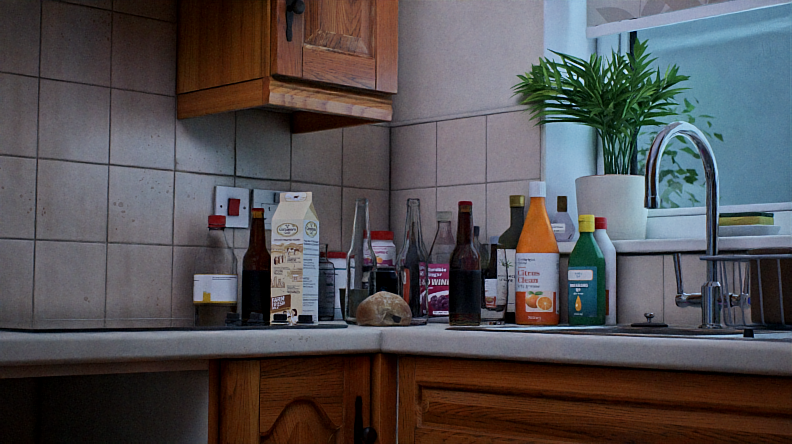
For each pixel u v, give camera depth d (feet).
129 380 6.591
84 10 7.807
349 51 7.970
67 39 7.714
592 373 5.762
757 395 5.147
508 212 8.738
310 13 7.738
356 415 6.650
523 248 7.935
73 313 7.669
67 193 7.671
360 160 9.423
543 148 8.536
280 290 8.096
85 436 6.888
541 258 7.883
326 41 7.827
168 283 8.165
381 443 6.693
